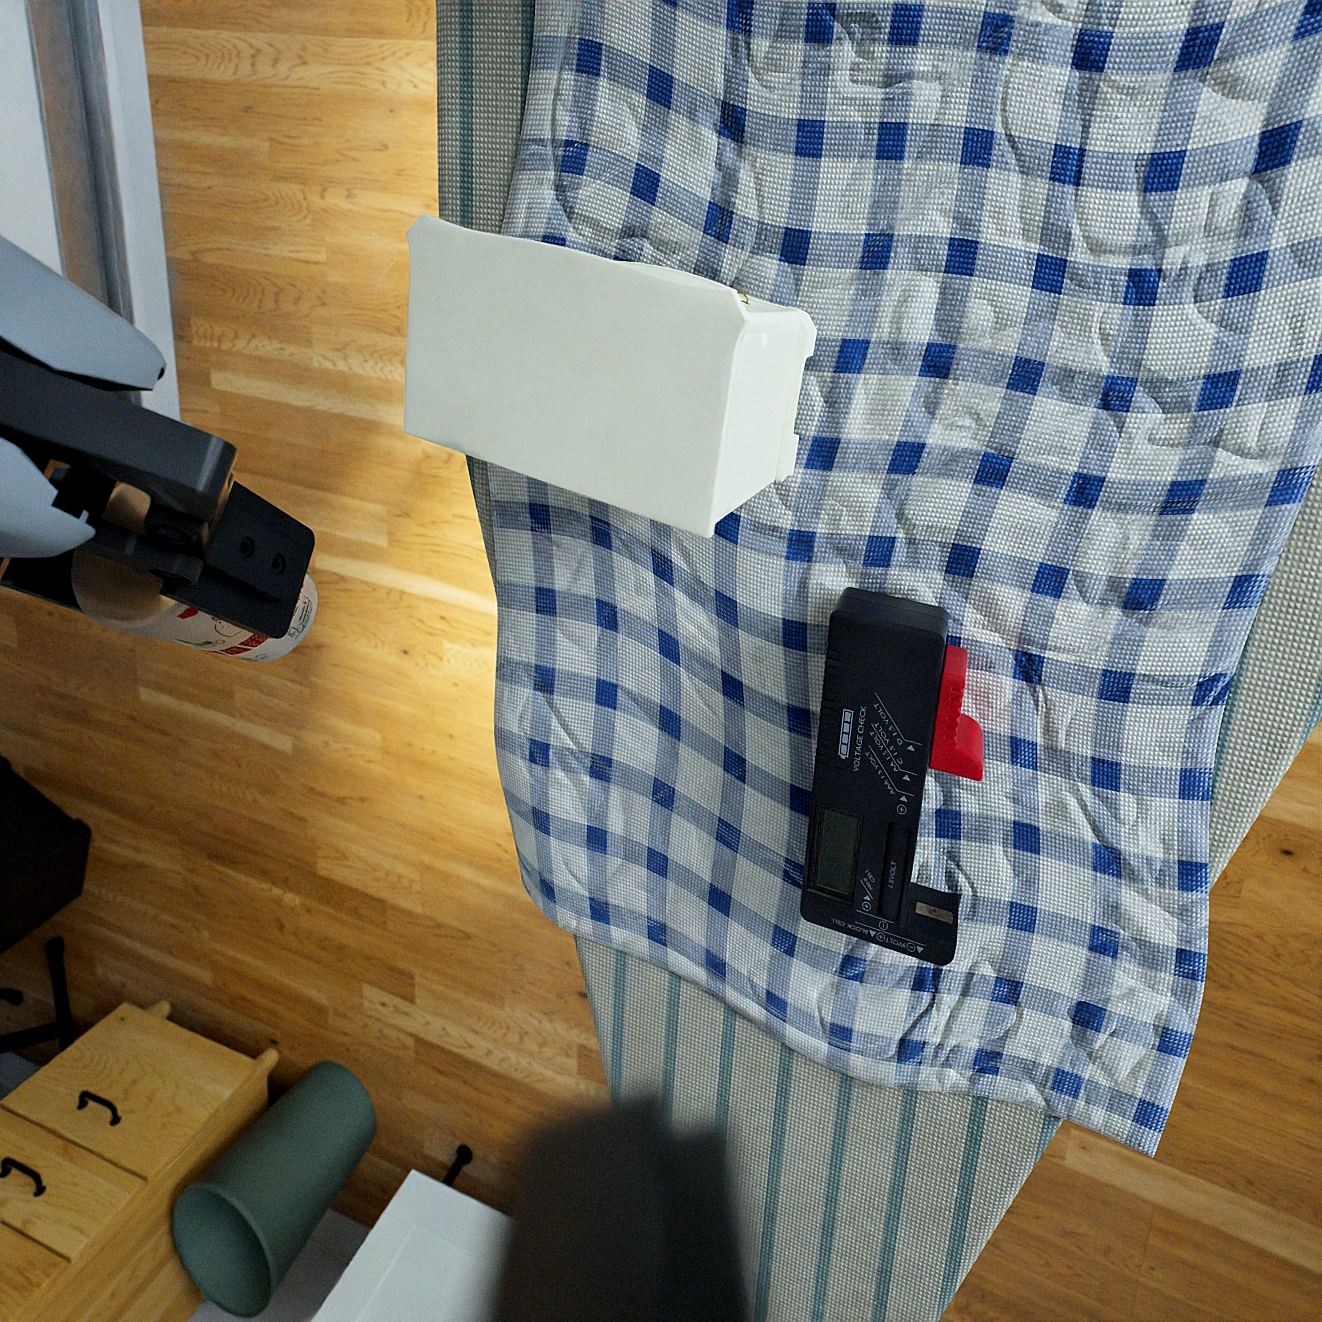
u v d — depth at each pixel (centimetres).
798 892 31.6
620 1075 36.5
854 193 25.9
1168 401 24.3
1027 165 24.2
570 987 153.9
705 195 27.4
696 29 26.4
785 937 32.2
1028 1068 30.0
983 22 23.9
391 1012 170.9
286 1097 171.7
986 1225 32.2
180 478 16.6
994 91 24.1
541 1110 162.9
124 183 138.2
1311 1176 117.2
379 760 157.6
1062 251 24.4
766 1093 34.2
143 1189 154.4
